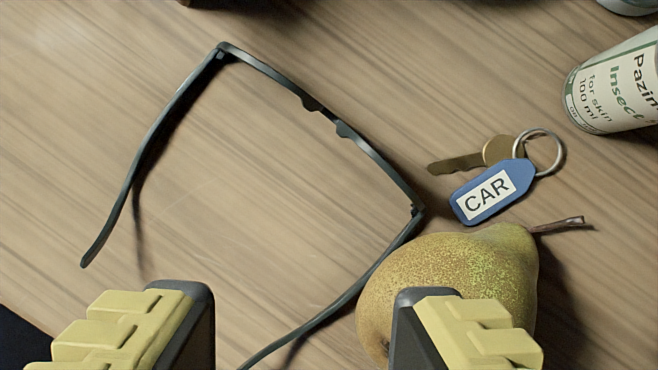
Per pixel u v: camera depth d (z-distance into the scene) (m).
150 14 0.300
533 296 0.241
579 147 0.304
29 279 0.296
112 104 0.299
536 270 0.266
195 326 0.093
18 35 0.298
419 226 0.301
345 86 0.302
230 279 0.299
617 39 0.305
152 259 0.298
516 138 0.299
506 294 0.229
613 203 0.304
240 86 0.300
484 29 0.304
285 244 0.300
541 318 0.302
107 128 0.299
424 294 0.104
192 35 0.300
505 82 0.304
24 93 0.298
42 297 0.296
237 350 0.298
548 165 0.303
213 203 0.299
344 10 0.302
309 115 0.301
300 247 0.300
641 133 0.305
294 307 0.299
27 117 0.298
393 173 0.254
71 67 0.299
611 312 0.303
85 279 0.297
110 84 0.299
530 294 0.239
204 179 0.299
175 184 0.299
